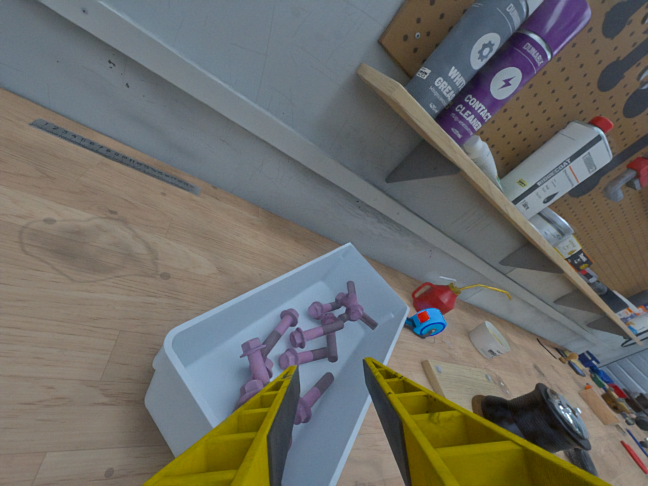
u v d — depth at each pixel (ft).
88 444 0.609
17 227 0.818
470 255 2.594
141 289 0.925
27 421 0.578
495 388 2.013
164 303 0.941
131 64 1.203
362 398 0.822
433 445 0.215
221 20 1.158
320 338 1.284
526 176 1.714
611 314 3.294
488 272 2.875
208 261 1.196
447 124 1.299
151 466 0.648
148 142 1.437
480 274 3.018
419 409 0.267
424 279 2.873
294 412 0.357
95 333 0.759
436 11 1.216
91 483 0.574
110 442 0.633
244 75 1.310
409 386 0.305
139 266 0.977
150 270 0.994
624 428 3.985
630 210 2.574
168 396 0.609
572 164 1.622
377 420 1.178
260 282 1.310
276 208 1.885
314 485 0.598
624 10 1.358
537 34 1.093
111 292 0.858
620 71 1.580
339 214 2.030
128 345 0.789
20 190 0.899
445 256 2.656
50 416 0.603
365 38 1.299
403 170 1.766
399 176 1.776
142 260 1.001
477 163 1.518
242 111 1.350
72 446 0.593
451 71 1.118
